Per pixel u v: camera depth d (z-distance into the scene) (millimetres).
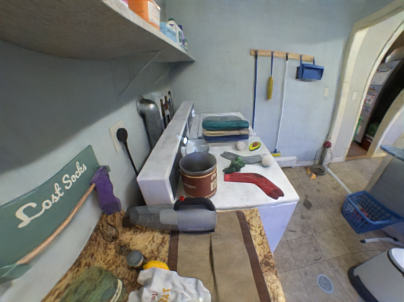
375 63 1589
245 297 325
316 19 1362
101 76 497
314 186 1947
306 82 1751
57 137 313
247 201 659
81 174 386
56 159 307
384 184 1217
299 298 859
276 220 719
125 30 222
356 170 2143
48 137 287
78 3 129
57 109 311
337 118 1926
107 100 553
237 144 1017
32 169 253
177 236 517
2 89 230
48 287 275
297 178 2127
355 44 1427
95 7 134
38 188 253
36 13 152
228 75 1701
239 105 1882
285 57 1589
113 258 418
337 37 1451
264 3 1296
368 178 1931
